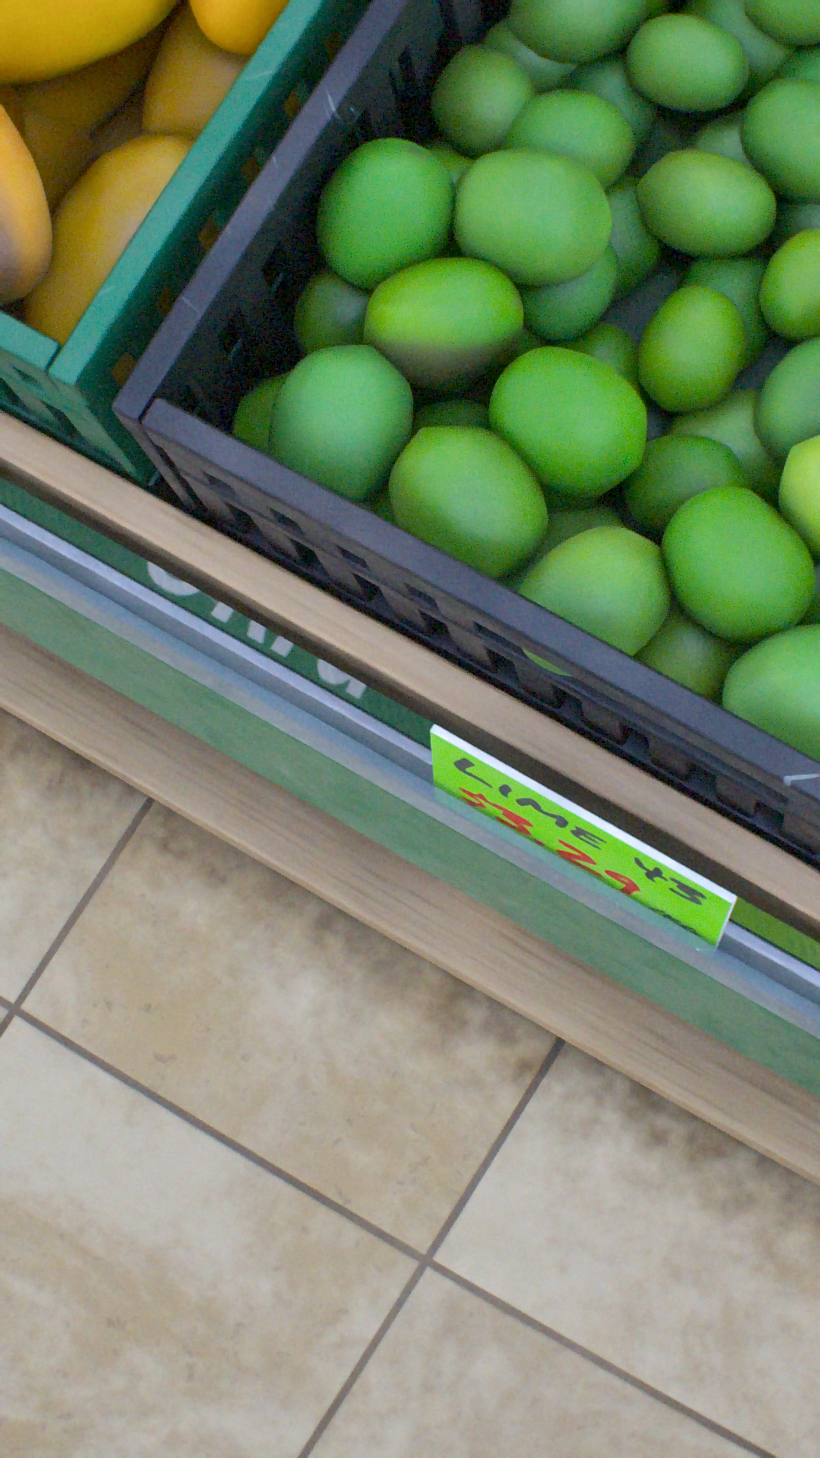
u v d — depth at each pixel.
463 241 0.868
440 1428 1.514
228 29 0.883
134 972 1.606
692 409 0.898
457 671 0.933
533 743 0.925
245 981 1.603
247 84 0.853
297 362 0.966
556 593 0.834
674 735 0.858
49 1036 1.595
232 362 0.975
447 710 0.934
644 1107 1.572
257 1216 1.557
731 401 0.906
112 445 0.915
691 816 0.915
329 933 1.611
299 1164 1.566
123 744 1.526
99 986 1.604
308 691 0.950
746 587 0.822
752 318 0.909
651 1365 1.522
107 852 1.631
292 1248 1.551
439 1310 1.537
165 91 0.941
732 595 0.823
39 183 0.886
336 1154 1.568
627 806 0.918
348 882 1.497
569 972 1.477
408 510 0.846
